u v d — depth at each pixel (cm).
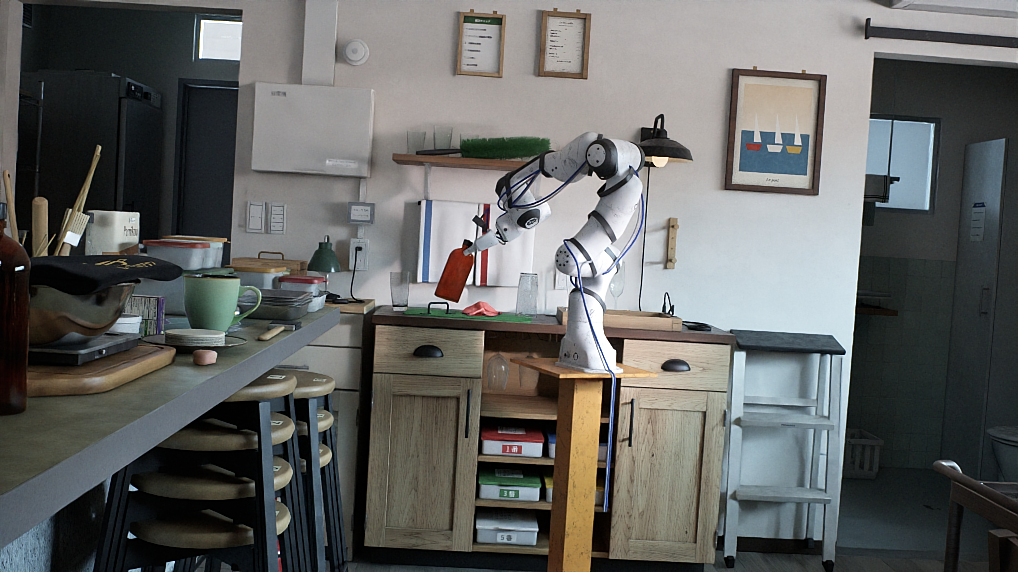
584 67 387.0
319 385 217.5
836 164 393.3
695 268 394.0
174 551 170.3
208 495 161.2
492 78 388.3
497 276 386.1
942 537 435.1
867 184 536.5
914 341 570.0
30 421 98.2
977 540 433.1
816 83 390.7
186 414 119.7
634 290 393.9
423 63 387.4
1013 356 526.1
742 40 389.9
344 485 357.8
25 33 558.6
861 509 475.8
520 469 378.8
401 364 350.0
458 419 352.2
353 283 391.0
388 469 352.5
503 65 388.1
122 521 162.9
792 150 391.8
